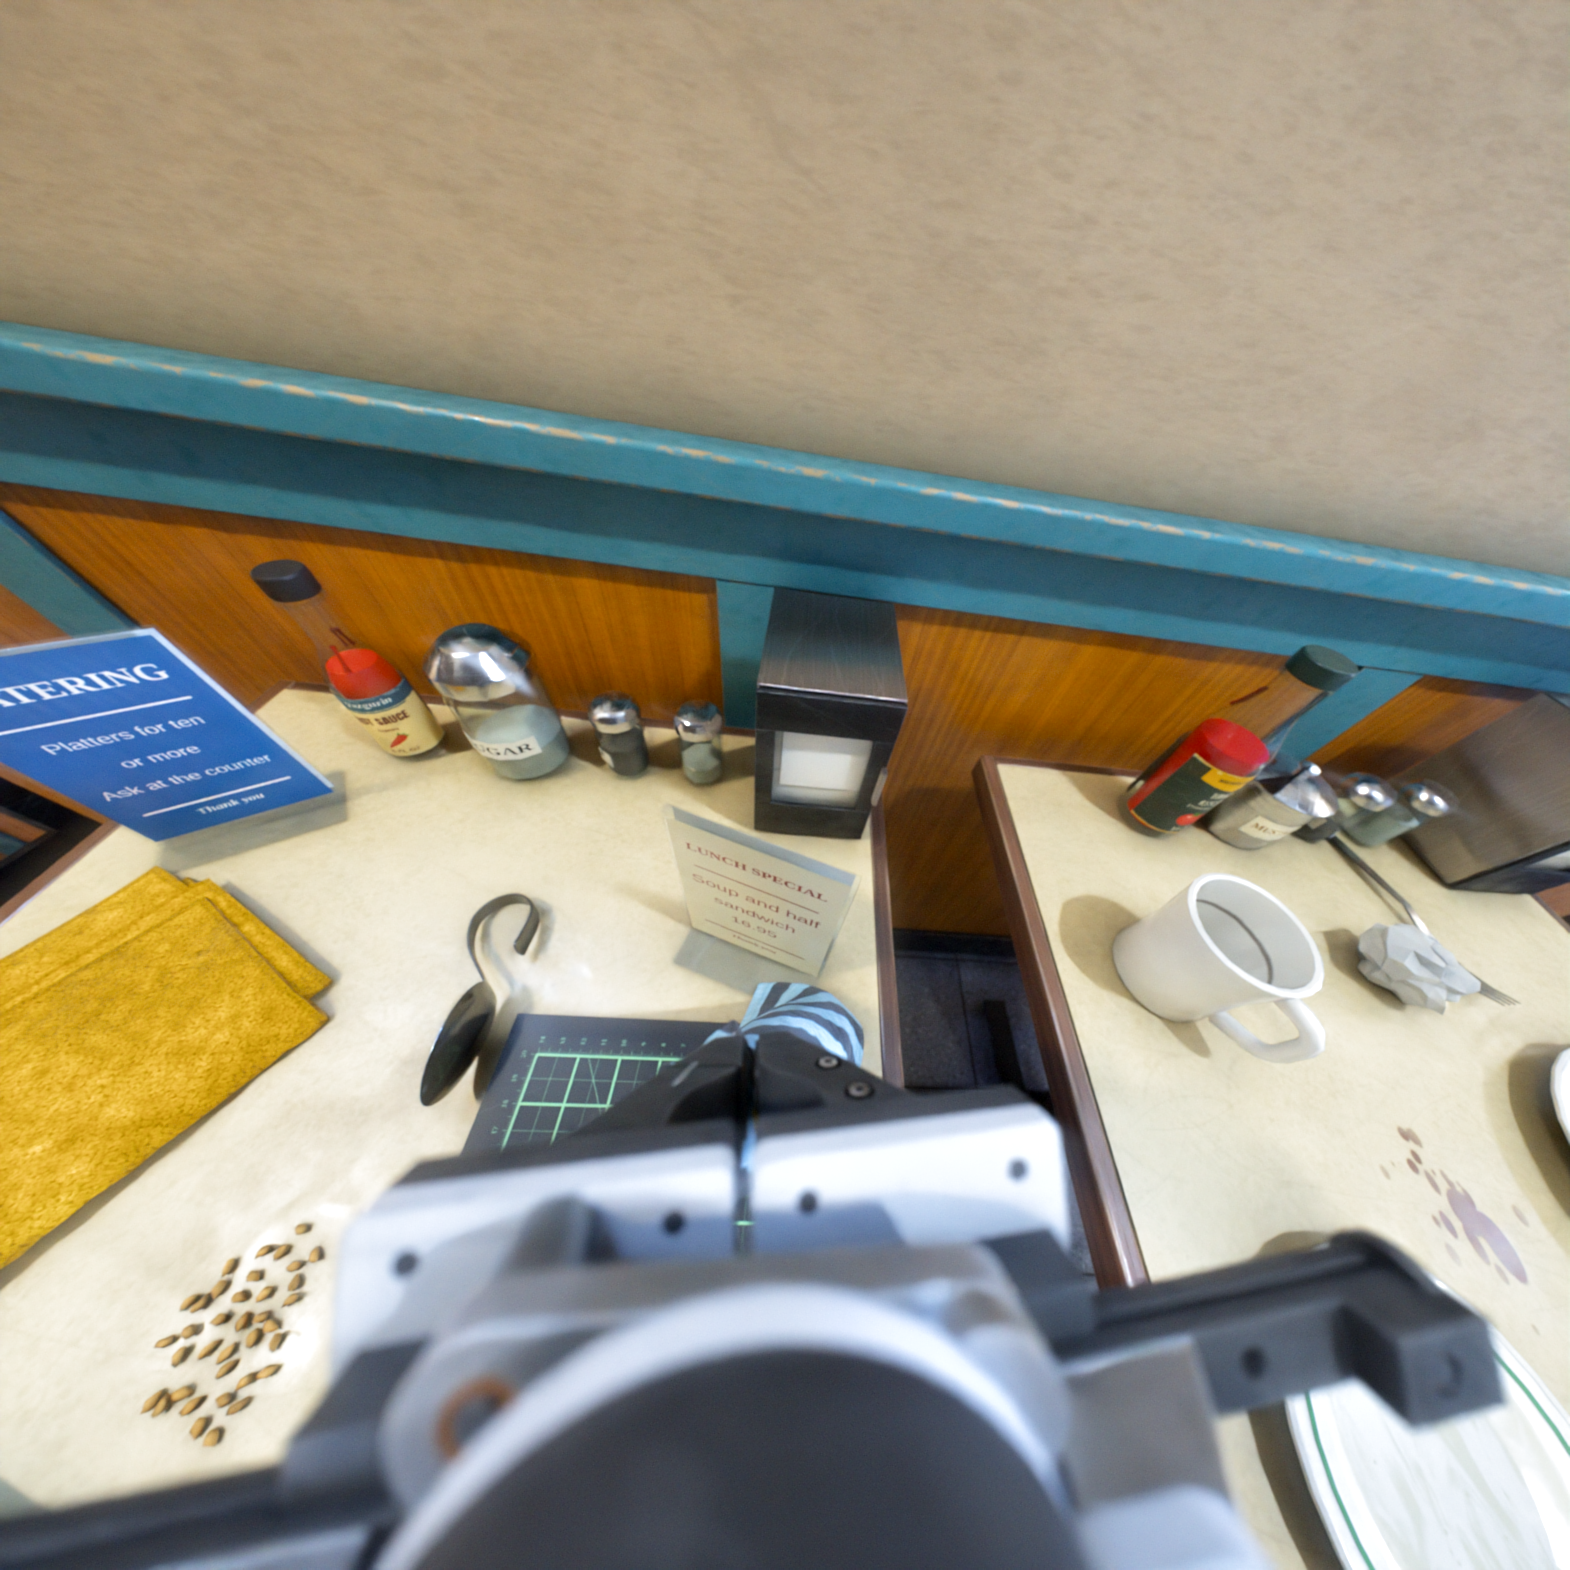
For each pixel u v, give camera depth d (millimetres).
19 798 467
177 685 281
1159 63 217
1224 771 396
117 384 285
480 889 351
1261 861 475
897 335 291
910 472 339
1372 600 402
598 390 314
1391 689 479
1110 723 534
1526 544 383
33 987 269
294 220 258
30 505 368
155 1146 238
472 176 246
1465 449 333
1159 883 440
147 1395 198
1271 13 207
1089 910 411
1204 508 366
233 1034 265
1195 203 249
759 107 228
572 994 315
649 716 537
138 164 244
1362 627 423
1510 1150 332
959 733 551
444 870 356
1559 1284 287
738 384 311
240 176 247
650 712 532
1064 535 345
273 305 285
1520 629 422
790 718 303
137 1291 214
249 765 330
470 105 229
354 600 428
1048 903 410
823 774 360
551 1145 63
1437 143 233
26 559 394
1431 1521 217
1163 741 556
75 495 361
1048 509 333
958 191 247
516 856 371
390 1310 51
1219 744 395
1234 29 210
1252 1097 331
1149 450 336
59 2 210
